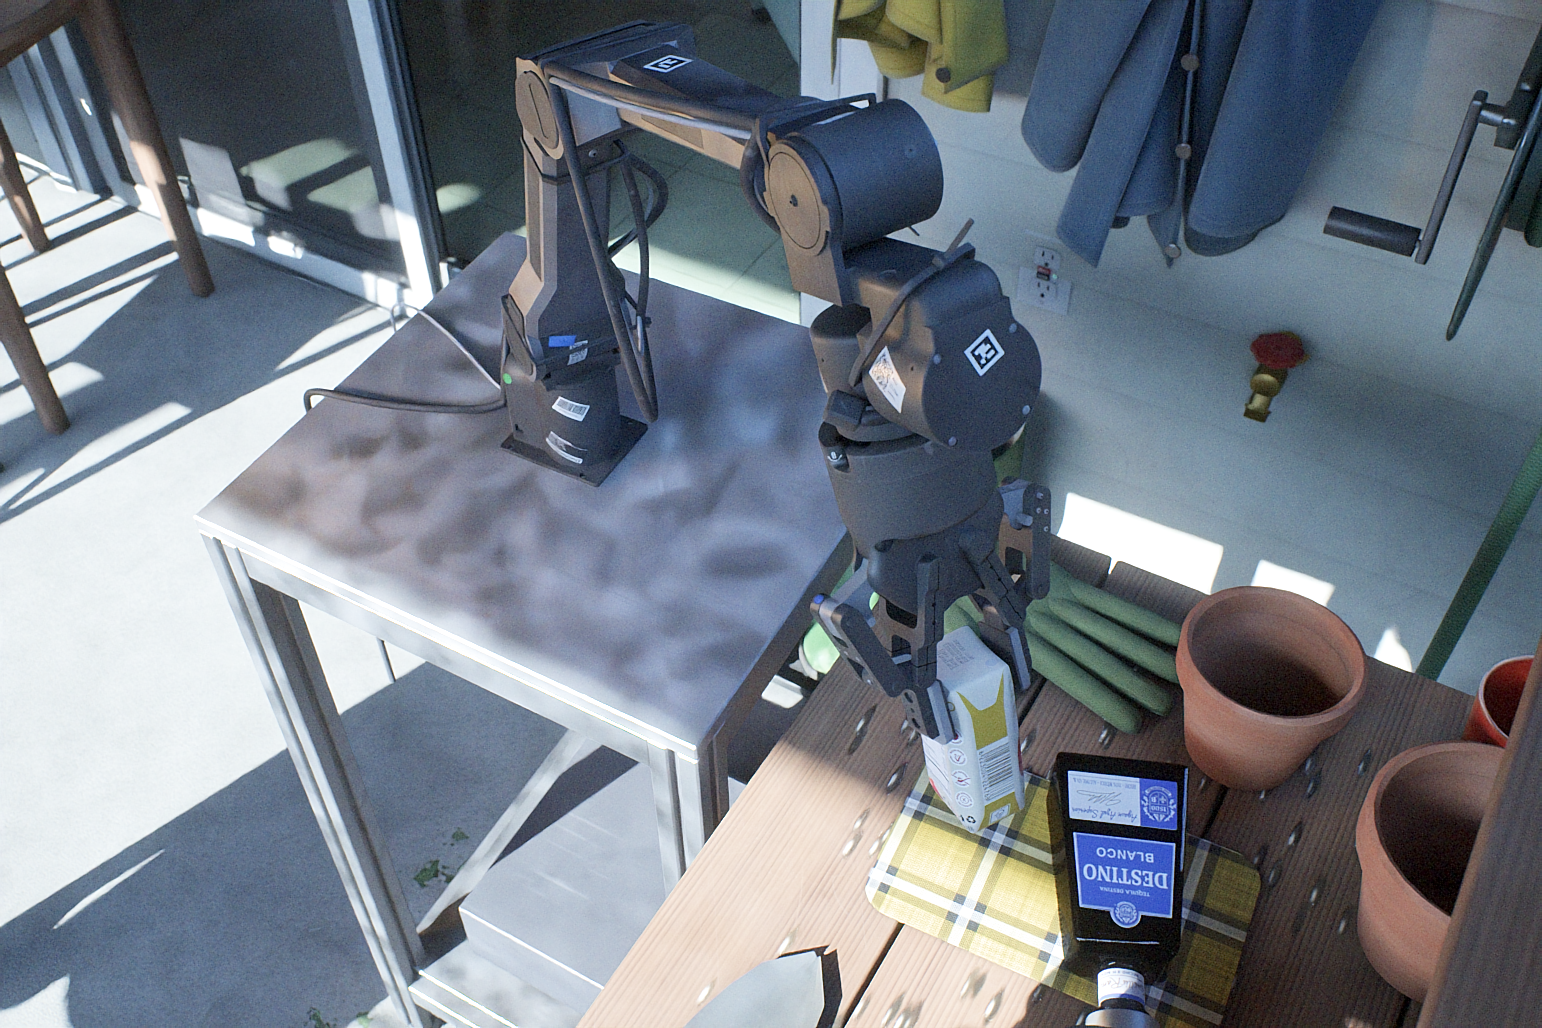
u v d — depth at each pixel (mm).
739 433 1216
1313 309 1721
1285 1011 868
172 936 1923
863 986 901
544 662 1061
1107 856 886
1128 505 2073
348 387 1289
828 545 1123
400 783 2068
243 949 1904
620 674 1049
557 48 867
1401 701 1014
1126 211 1570
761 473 1182
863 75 1855
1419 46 1477
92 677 2238
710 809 1071
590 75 750
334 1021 1827
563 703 1063
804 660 2133
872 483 674
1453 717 1003
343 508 1184
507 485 1190
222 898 1958
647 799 1731
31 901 1973
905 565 703
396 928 1648
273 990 1861
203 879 1980
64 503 2510
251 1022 1833
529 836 1706
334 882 1964
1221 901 917
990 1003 882
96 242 3052
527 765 2076
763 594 1093
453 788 2056
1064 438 2058
